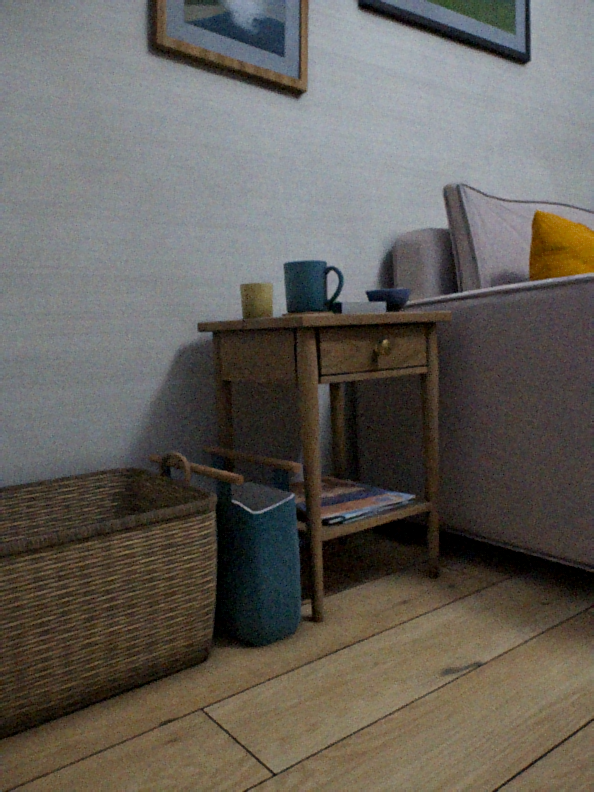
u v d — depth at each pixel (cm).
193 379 149.6
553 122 228.2
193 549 105.6
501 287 137.6
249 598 114.4
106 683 99.6
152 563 101.4
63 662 94.6
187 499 117.7
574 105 235.4
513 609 125.9
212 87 148.8
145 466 143.6
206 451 142.2
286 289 125.8
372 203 179.6
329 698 98.3
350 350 124.5
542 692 97.4
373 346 128.0
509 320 134.2
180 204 145.5
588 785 77.7
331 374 125.1
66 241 131.1
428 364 137.9
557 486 128.9
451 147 197.6
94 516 132.4
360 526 128.9
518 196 218.5
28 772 84.4
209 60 145.6
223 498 115.8
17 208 125.3
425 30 188.5
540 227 151.3
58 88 128.7
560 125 230.8
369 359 127.5
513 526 138.1
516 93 215.1
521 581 139.2
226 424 144.4
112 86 135.1
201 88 147.2
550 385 127.9
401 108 184.4
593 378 120.9
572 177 236.9
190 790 79.7
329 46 168.1
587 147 241.8
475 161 204.5
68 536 92.7
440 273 170.8
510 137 214.4
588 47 238.9
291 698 98.7
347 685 101.7
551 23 224.7
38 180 127.4
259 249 158.5
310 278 123.1
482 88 204.8
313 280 123.3
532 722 90.2
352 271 176.6
